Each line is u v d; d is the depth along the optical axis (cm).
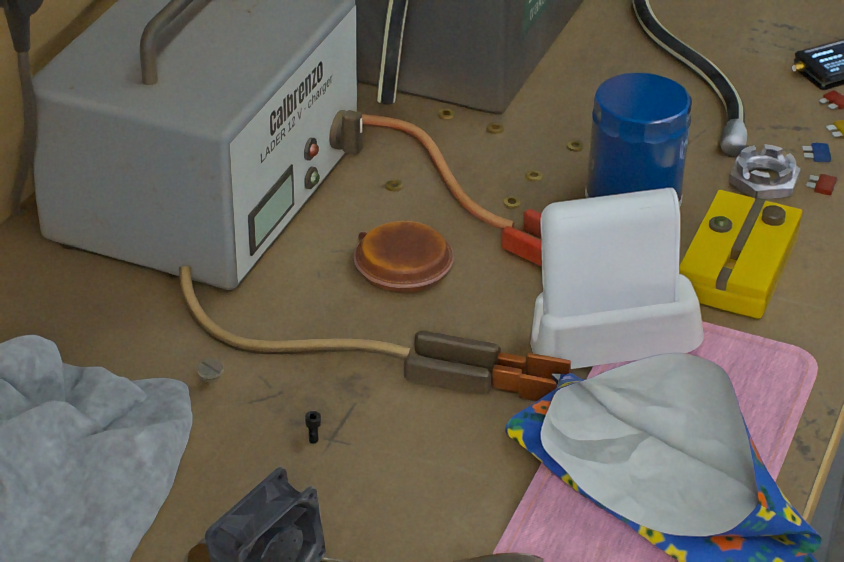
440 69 141.8
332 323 122.6
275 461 112.2
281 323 122.5
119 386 115.2
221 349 120.3
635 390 111.6
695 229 131.3
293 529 99.9
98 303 123.9
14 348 113.5
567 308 117.3
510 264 127.8
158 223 122.7
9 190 130.2
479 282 126.2
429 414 115.7
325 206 132.9
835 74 145.5
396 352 118.5
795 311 124.2
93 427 111.4
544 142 139.7
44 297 124.3
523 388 116.4
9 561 104.9
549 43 149.2
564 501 109.3
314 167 130.5
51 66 122.5
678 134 127.9
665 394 111.2
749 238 126.2
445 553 106.5
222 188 118.7
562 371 117.5
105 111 119.0
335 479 111.1
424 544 107.0
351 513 108.9
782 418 115.3
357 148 133.3
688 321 118.2
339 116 132.3
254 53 124.2
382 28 141.8
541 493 109.8
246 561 99.2
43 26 129.0
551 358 117.3
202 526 107.9
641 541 106.9
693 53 147.5
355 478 111.2
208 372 116.1
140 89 120.5
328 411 115.8
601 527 107.7
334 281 126.1
